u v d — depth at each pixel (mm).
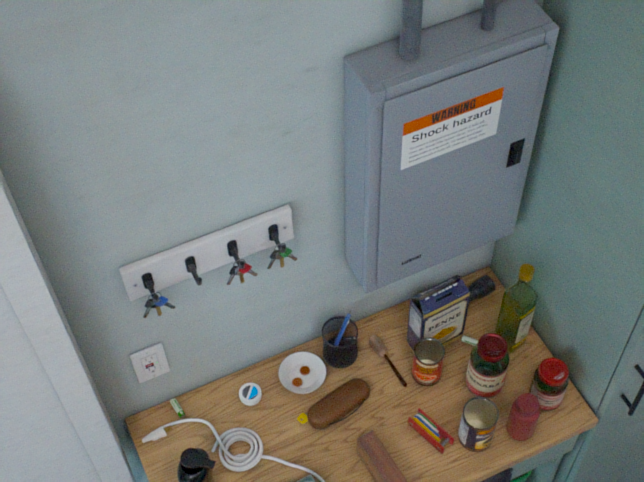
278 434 2146
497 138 1815
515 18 1674
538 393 2124
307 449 2124
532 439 2131
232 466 2089
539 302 2228
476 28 1660
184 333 2034
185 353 2093
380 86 1581
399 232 1906
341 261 2098
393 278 2029
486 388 2146
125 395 2111
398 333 2296
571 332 2133
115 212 1664
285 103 1651
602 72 1661
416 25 1557
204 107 1573
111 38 1390
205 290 1953
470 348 2269
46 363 1671
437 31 1657
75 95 1437
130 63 1439
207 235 1815
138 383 2099
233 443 2135
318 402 2154
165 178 1657
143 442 2129
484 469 2091
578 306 2058
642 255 1755
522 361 2247
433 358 2234
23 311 1541
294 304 2143
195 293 1945
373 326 2308
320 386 2215
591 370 2111
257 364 2251
